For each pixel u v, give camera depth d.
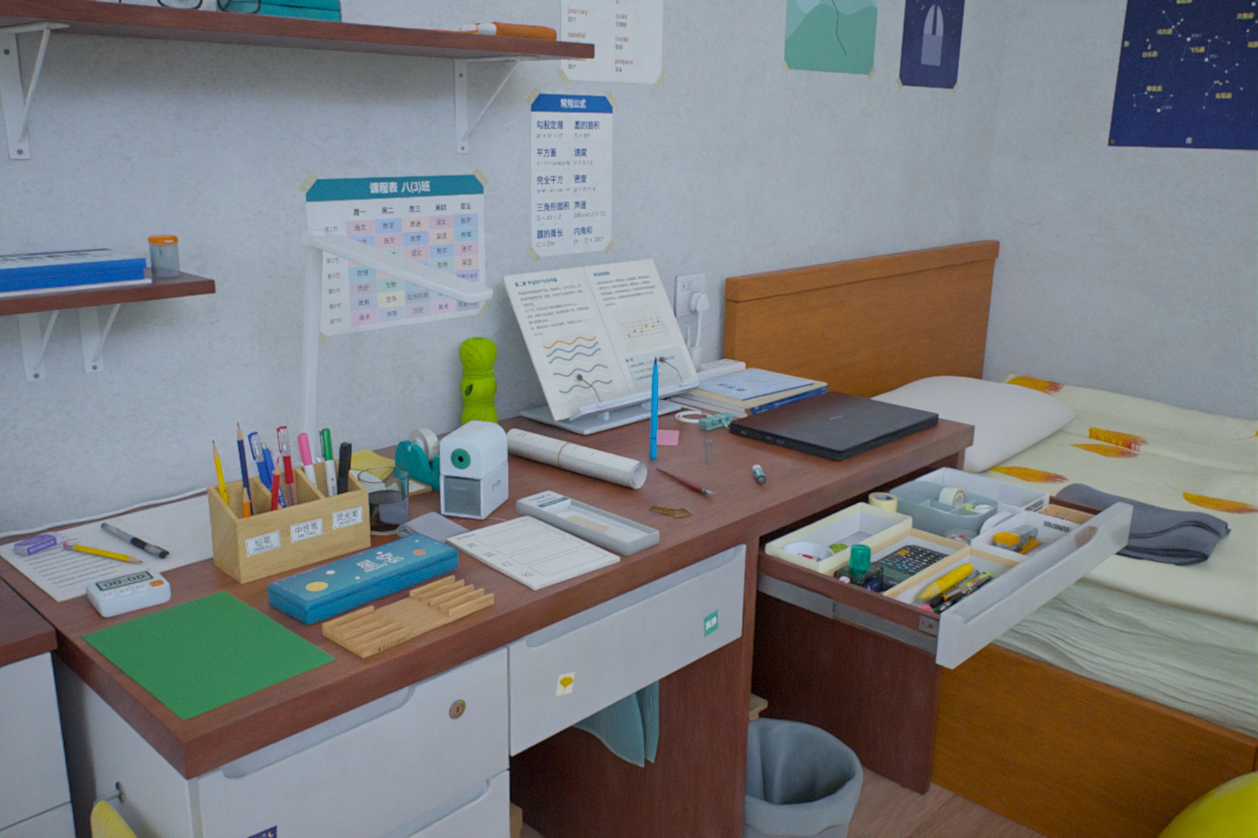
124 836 1.013
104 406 1.413
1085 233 2.924
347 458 1.281
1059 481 2.255
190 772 0.923
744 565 1.483
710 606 1.444
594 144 1.949
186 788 0.957
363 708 1.073
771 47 2.259
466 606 1.149
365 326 1.676
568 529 1.383
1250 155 2.617
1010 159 3.032
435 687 1.115
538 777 1.928
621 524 1.396
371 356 1.696
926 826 2.002
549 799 1.916
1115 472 2.321
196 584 1.217
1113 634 1.859
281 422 1.605
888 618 1.381
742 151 2.258
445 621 1.131
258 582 1.225
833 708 2.204
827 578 1.441
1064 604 1.905
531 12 1.789
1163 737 1.791
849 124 2.523
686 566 1.378
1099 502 1.975
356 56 1.575
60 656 1.120
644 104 2.022
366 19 1.574
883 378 2.765
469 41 1.462
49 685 1.056
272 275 1.548
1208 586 1.757
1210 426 2.560
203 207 1.456
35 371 1.339
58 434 1.379
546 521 1.412
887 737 2.121
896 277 2.711
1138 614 1.815
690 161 2.147
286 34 1.274
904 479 1.958
